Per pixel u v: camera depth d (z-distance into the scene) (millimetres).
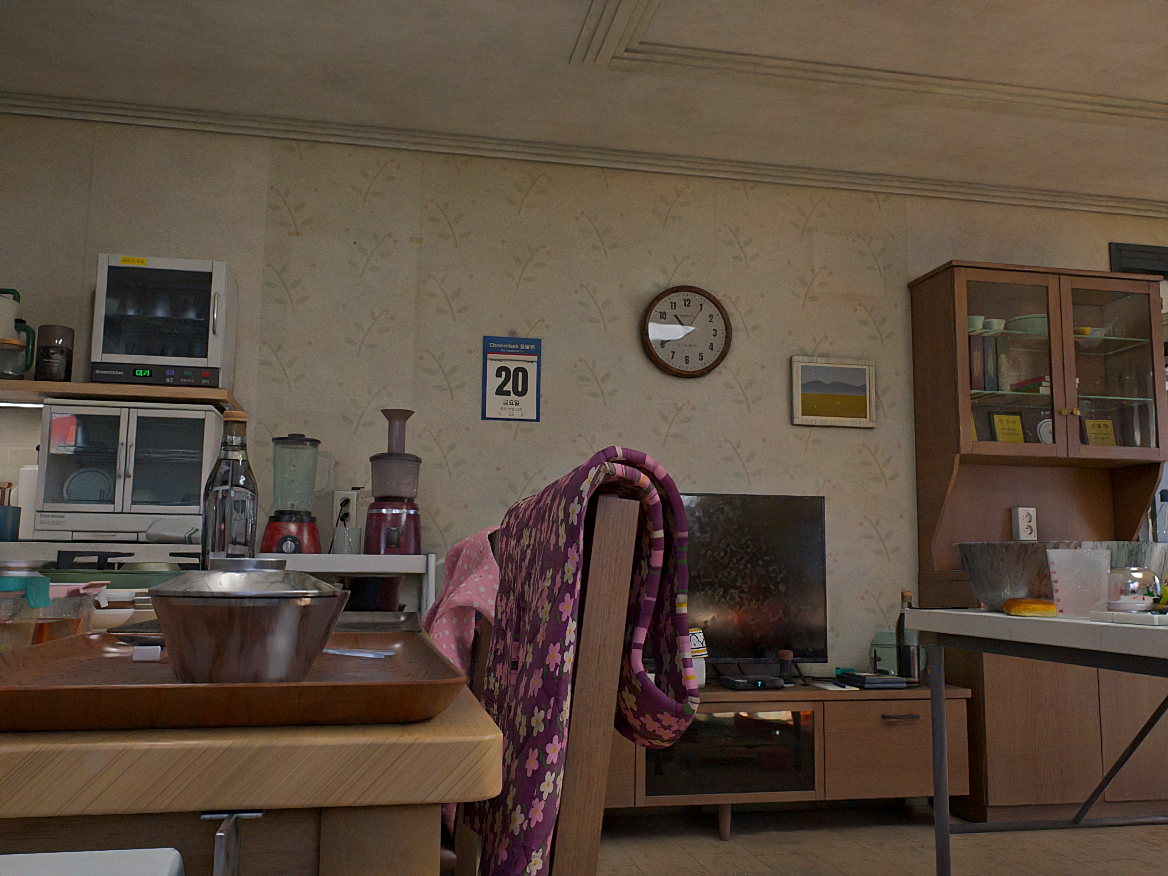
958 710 3233
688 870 2781
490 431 3453
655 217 3667
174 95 3239
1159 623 1489
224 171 3380
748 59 2957
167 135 3357
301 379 3348
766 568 3406
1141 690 3386
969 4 2674
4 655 668
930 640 3598
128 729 513
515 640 854
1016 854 2975
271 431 3309
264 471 3290
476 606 1279
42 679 670
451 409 3435
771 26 2792
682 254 3670
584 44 2882
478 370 3470
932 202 3902
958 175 3821
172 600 556
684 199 3698
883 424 3748
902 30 2805
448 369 3450
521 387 3484
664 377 3600
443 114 3354
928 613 2040
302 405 3339
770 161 3709
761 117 3351
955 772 3205
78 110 3285
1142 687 3388
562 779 634
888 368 3780
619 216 3640
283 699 517
